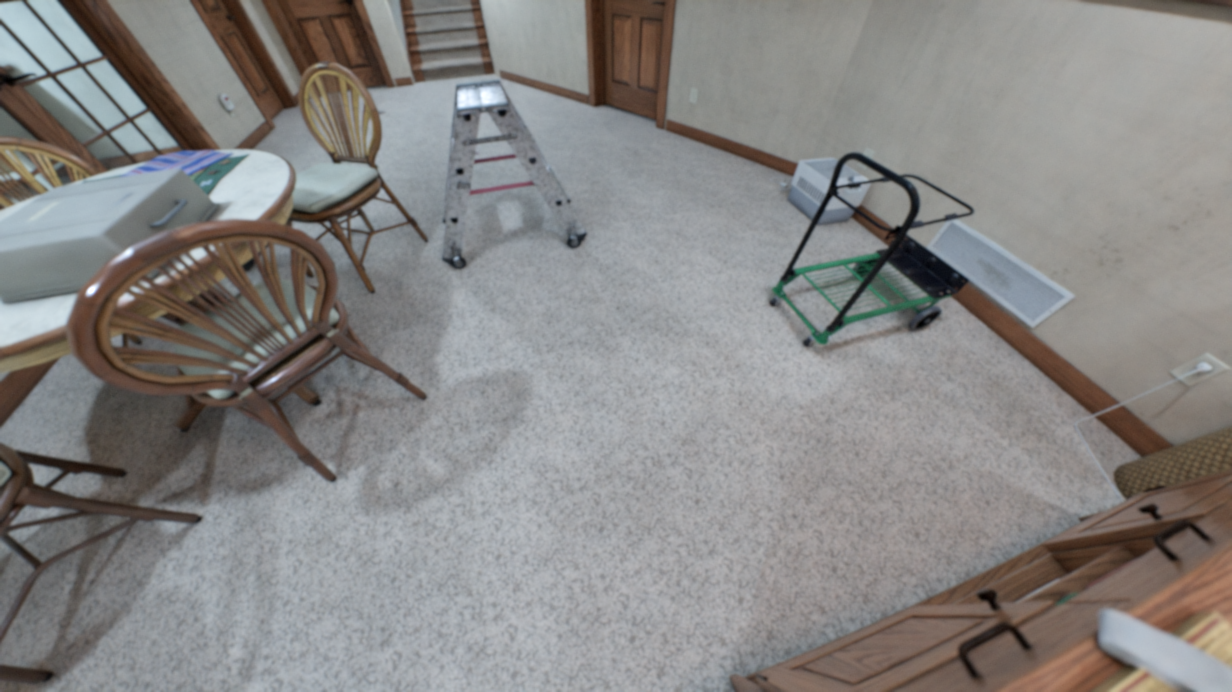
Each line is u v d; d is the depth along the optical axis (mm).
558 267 1888
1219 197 906
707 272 1855
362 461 1206
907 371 1439
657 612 928
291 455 1215
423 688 815
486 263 1917
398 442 1255
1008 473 1146
